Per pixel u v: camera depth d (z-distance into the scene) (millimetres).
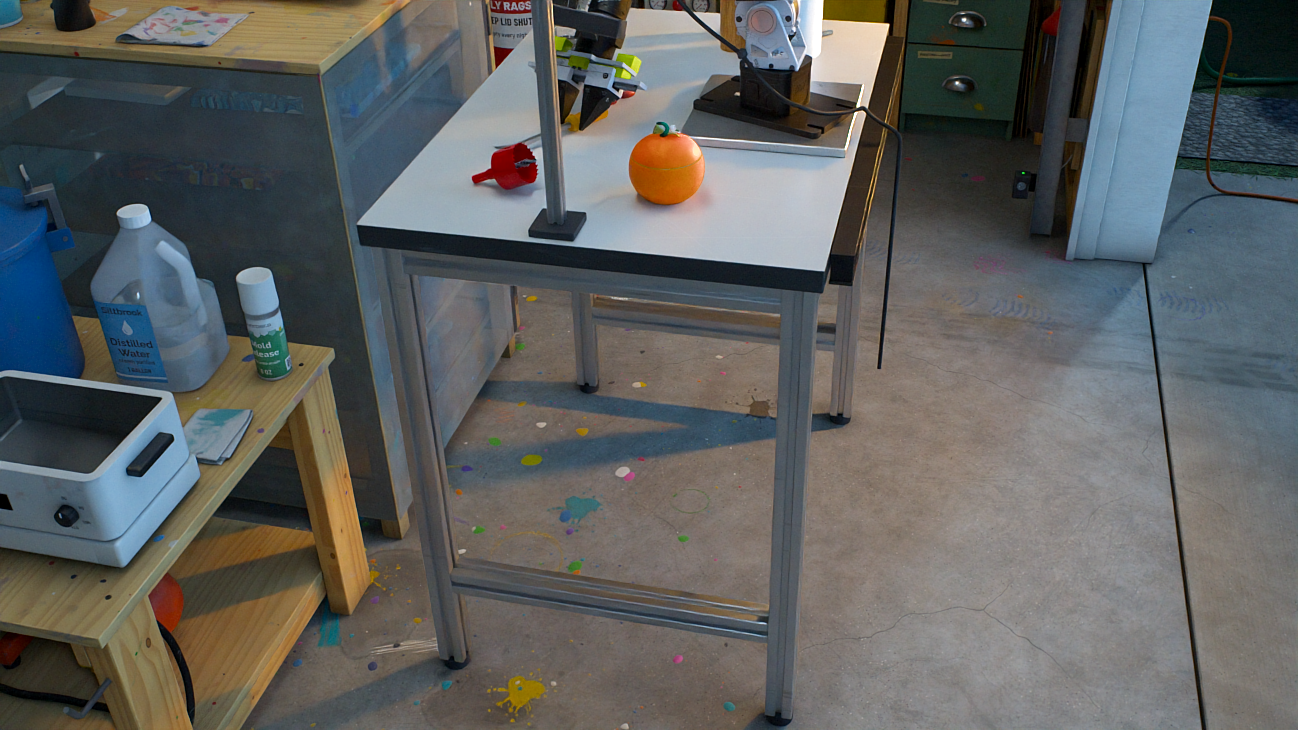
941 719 2033
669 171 1641
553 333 2982
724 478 2535
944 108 3757
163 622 1977
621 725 2036
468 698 2089
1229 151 3689
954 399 2735
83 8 2003
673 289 1626
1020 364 2837
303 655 2174
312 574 2192
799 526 1786
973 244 3284
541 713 2060
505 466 2582
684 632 2198
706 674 2120
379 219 1674
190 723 1773
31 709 1961
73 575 1622
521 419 2710
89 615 1563
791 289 1564
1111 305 3030
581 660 2151
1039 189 3232
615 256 1598
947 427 2656
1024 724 2021
